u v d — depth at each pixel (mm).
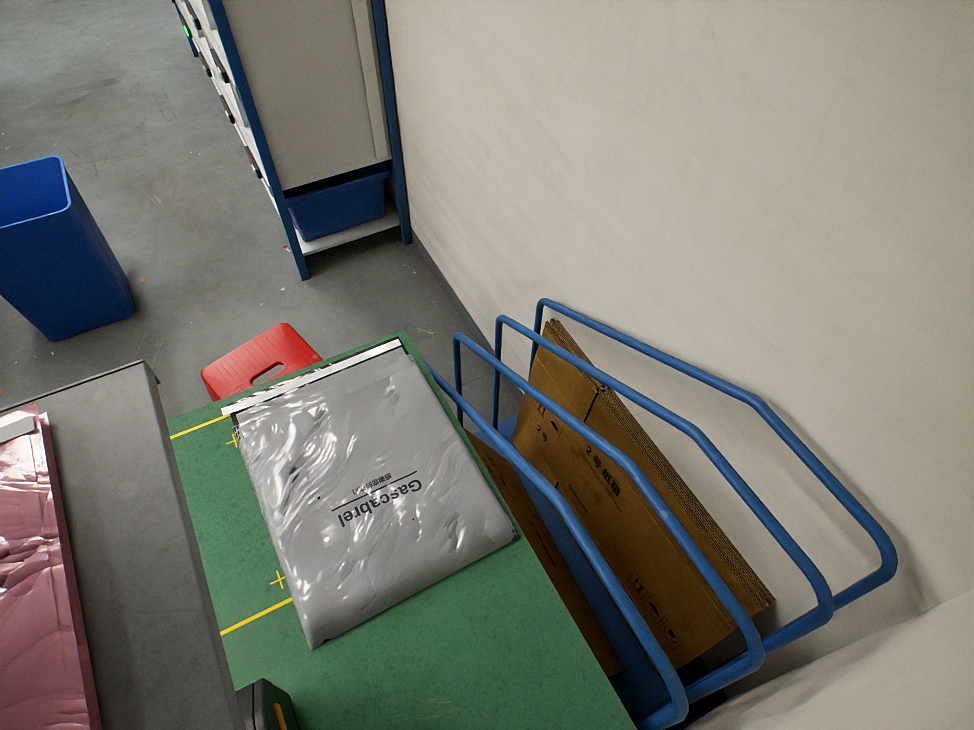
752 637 706
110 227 2497
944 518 723
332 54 1781
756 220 809
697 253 939
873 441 774
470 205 1732
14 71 3198
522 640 840
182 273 2349
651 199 990
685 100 841
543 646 836
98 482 431
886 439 755
